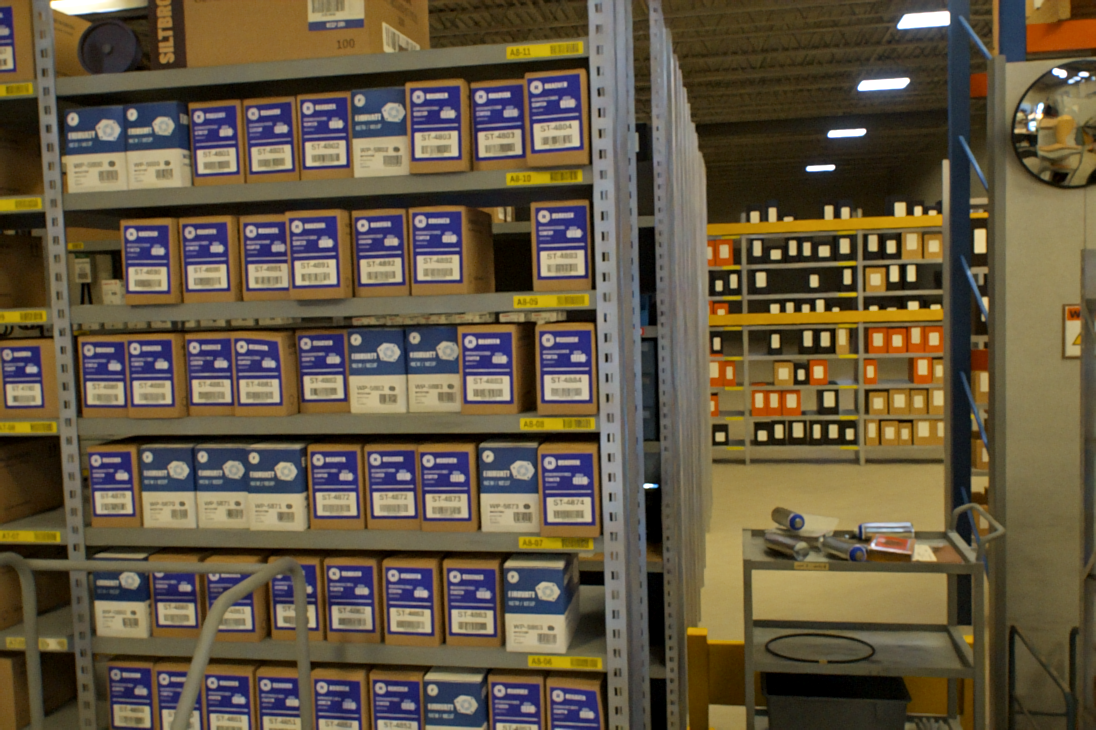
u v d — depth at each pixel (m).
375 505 2.038
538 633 1.971
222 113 2.049
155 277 2.050
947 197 6.723
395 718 2.060
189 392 2.095
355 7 1.952
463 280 1.966
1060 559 3.772
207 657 1.596
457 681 2.013
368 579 2.047
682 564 3.872
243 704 2.106
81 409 2.211
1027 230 3.708
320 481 2.051
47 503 2.355
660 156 3.332
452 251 1.965
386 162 1.975
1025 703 3.832
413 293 1.985
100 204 2.075
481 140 1.947
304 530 2.056
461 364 1.964
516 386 1.949
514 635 1.980
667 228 3.556
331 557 2.080
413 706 2.051
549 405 1.928
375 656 2.041
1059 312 3.709
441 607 2.045
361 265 2.006
